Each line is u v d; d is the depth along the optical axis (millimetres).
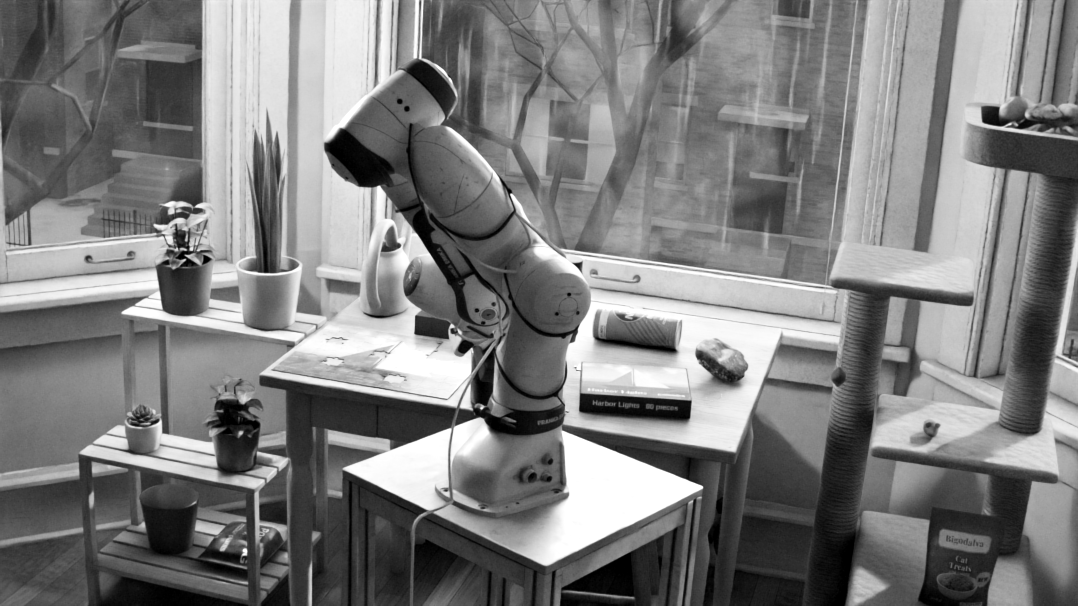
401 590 3551
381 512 2353
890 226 3373
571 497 2343
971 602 2709
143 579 3293
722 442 2651
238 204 3668
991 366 3290
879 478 3581
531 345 2251
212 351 3745
